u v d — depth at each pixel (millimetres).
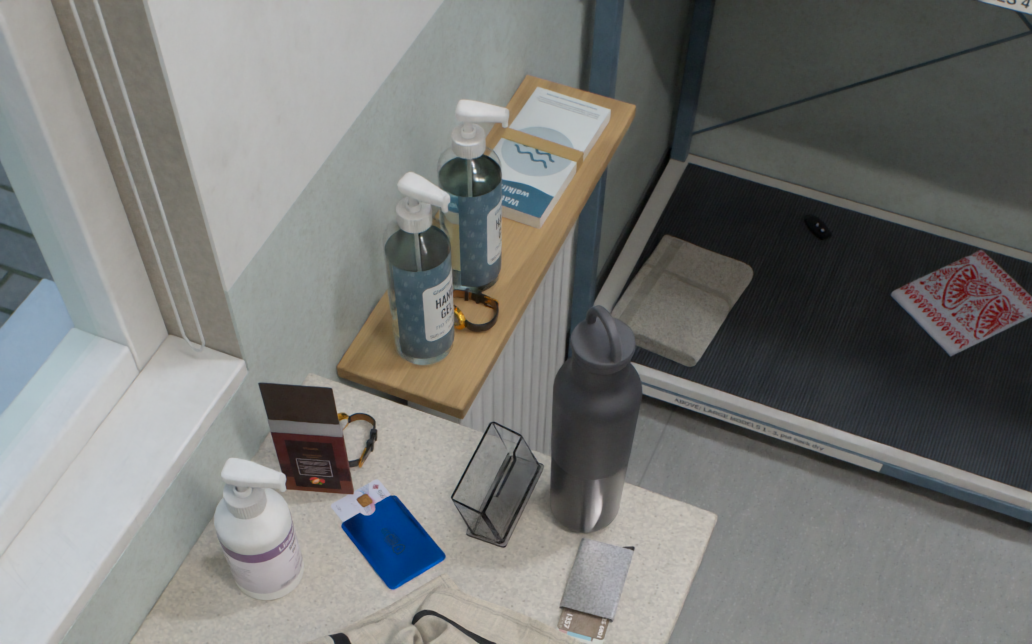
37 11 779
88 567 945
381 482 1122
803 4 2104
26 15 771
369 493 1114
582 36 1646
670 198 2372
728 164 2442
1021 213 2269
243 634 1040
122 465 995
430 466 1132
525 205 1344
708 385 2137
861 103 2215
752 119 2335
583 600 1053
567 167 1376
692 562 1082
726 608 2052
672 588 1069
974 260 2280
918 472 2075
